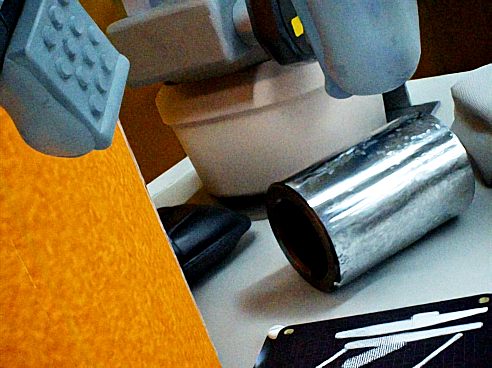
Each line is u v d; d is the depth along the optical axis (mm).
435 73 1119
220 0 324
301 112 366
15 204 176
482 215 302
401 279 278
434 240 298
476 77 332
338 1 84
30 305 178
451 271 271
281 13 306
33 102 103
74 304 187
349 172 275
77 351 187
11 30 101
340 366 198
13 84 100
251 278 324
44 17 101
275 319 284
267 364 212
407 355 192
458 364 181
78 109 105
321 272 289
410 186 277
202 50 332
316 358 206
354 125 382
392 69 92
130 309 203
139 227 217
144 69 351
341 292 286
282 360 211
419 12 1092
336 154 287
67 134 107
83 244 191
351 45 89
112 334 196
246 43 336
